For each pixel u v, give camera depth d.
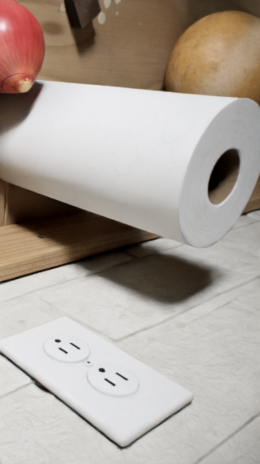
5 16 0.383
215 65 0.555
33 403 0.286
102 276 0.471
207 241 0.367
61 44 0.504
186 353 0.350
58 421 0.273
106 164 0.362
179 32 0.621
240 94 0.564
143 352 0.346
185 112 0.329
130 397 0.283
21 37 0.385
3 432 0.262
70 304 0.411
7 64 0.390
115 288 0.447
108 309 0.407
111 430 0.257
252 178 0.379
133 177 0.345
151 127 0.339
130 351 0.348
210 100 0.332
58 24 0.493
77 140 0.384
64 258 0.484
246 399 0.305
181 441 0.266
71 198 0.419
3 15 0.383
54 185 0.423
